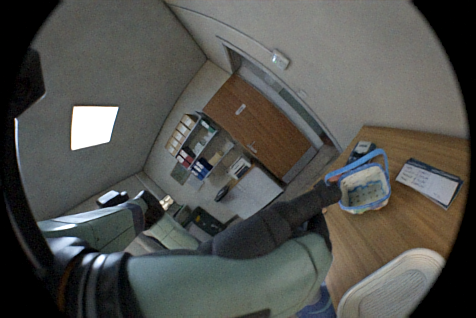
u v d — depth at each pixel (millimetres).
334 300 143
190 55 1493
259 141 1948
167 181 2764
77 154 787
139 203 223
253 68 1864
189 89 2103
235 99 1828
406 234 101
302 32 339
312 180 1590
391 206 188
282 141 1917
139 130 1791
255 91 1773
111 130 1169
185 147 2292
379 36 109
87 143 869
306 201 65
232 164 2416
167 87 1676
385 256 121
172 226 308
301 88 803
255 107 1833
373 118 387
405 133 218
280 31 419
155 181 2832
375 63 192
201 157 2460
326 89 572
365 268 148
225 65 1649
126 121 1374
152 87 1397
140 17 496
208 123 2035
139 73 1031
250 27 519
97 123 890
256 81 1768
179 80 1789
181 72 1665
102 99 803
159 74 1322
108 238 75
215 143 2342
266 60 800
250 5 339
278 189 1969
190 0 439
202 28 830
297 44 432
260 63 904
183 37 1096
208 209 2824
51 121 336
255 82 1775
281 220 53
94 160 1120
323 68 449
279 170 2028
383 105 280
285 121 1840
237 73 1764
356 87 361
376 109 333
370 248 177
